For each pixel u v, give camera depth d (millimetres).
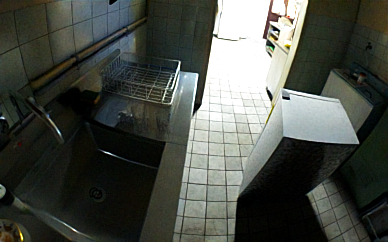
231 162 1152
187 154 1210
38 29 435
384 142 494
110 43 964
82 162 474
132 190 452
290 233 362
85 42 748
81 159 475
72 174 377
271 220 540
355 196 410
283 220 510
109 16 966
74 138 471
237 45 4274
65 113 531
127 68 1006
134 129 577
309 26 1613
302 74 1758
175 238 421
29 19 387
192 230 506
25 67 367
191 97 856
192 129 1522
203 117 1717
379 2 1156
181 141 563
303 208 567
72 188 331
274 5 4923
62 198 240
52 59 516
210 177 993
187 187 883
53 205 169
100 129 570
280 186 649
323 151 525
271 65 2282
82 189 355
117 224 252
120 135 565
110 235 182
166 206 287
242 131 1540
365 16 1385
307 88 1804
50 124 232
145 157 589
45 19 468
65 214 176
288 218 516
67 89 583
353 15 1541
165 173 410
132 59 1418
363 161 602
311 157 554
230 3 4346
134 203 388
